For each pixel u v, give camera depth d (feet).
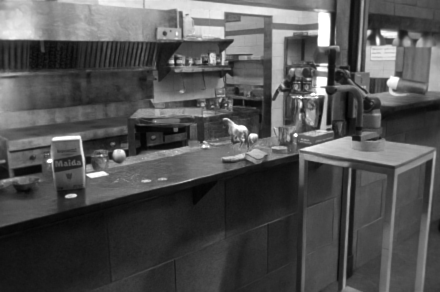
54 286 4.983
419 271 6.661
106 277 5.431
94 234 5.227
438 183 12.270
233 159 6.115
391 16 9.170
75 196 4.669
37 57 12.897
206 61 17.258
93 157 7.787
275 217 7.530
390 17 9.148
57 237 4.918
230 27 25.821
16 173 13.612
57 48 13.050
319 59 5.366
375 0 8.654
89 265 5.245
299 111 7.669
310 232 8.324
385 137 9.791
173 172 5.621
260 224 7.286
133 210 5.549
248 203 7.003
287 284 8.072
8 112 13.016
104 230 5.311
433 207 12.286
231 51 26.068
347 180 7.316
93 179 5.347
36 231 4.745
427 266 9.833
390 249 5.563
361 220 9.598
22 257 4.685
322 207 8.473
